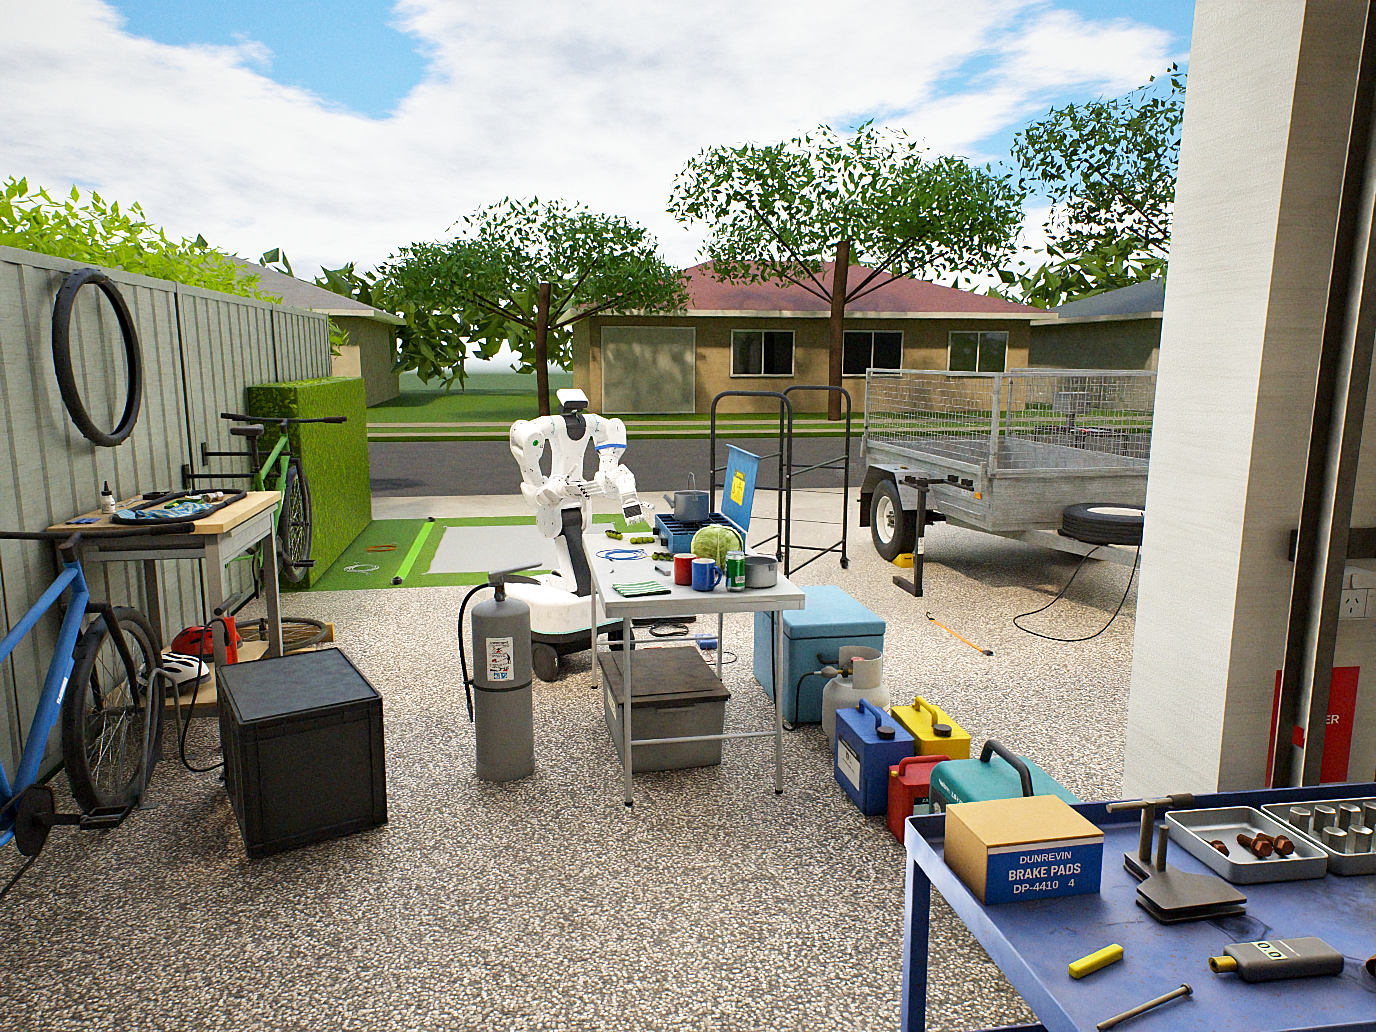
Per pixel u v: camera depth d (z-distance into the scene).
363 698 2.886
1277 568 1.500
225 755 3.211
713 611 3.035
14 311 3.184
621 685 3.433
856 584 6.127
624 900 2.572
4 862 2.790
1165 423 1.644
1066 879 1.114
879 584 6.131
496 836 2.910
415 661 4.558
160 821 3.016
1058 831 1.117
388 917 2.499
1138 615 1.728
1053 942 1.031
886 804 3.045
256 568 5.857
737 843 2.871
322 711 2.827
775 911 2.525
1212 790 1.560
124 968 2.310
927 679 4.333
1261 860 1.198
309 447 6.006
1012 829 1.120
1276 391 1.447
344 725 2.868
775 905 2.552
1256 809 1.323
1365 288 1.329
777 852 2.821
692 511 3.908
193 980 2.262
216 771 3.369
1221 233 1.509
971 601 5.718
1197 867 1.186
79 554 3.572
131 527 3.355
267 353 6.228
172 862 2.776
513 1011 2.146
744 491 3.766
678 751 3.360
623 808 3.088
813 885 2.649
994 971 2.294
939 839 1.240
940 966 2.309
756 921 2.481
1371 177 1.344
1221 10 1.506
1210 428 1.539
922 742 3.034
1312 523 1.440
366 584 6.079
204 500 3.866
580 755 3.493
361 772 2.918
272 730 2.759
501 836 2.910
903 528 6.543
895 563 6.711
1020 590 5.996
